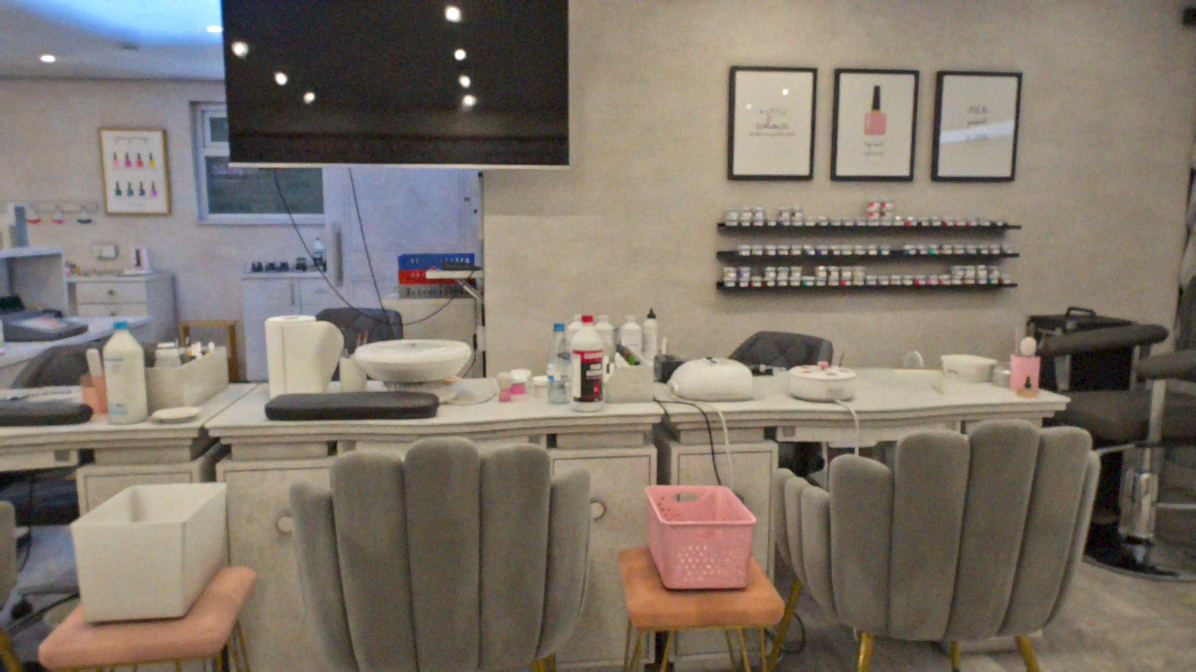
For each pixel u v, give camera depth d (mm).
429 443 1409
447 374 2183
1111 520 3389
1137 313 3806
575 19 3308
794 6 3411
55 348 2656
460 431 2033
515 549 1491
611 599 2200
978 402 2232
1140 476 3079
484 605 1511
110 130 6127
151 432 1977
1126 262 3763
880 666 2328
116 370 1961
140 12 4196
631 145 3406
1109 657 2376
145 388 2065
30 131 6085
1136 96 3656
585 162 3392
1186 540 3152
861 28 3459
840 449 3713
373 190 4883
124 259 6291
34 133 6090
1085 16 3575
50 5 4060
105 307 5835
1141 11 3604
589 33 3322
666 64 3378
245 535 2053
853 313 3631
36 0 3968
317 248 6342
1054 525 1611
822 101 3481
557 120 3114
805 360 3008
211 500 1805
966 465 1560
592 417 2110
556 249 3427
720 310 3552
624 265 3472
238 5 2919
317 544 1482
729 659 2304
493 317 3433
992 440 1540
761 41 3414
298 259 6330
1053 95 3607
